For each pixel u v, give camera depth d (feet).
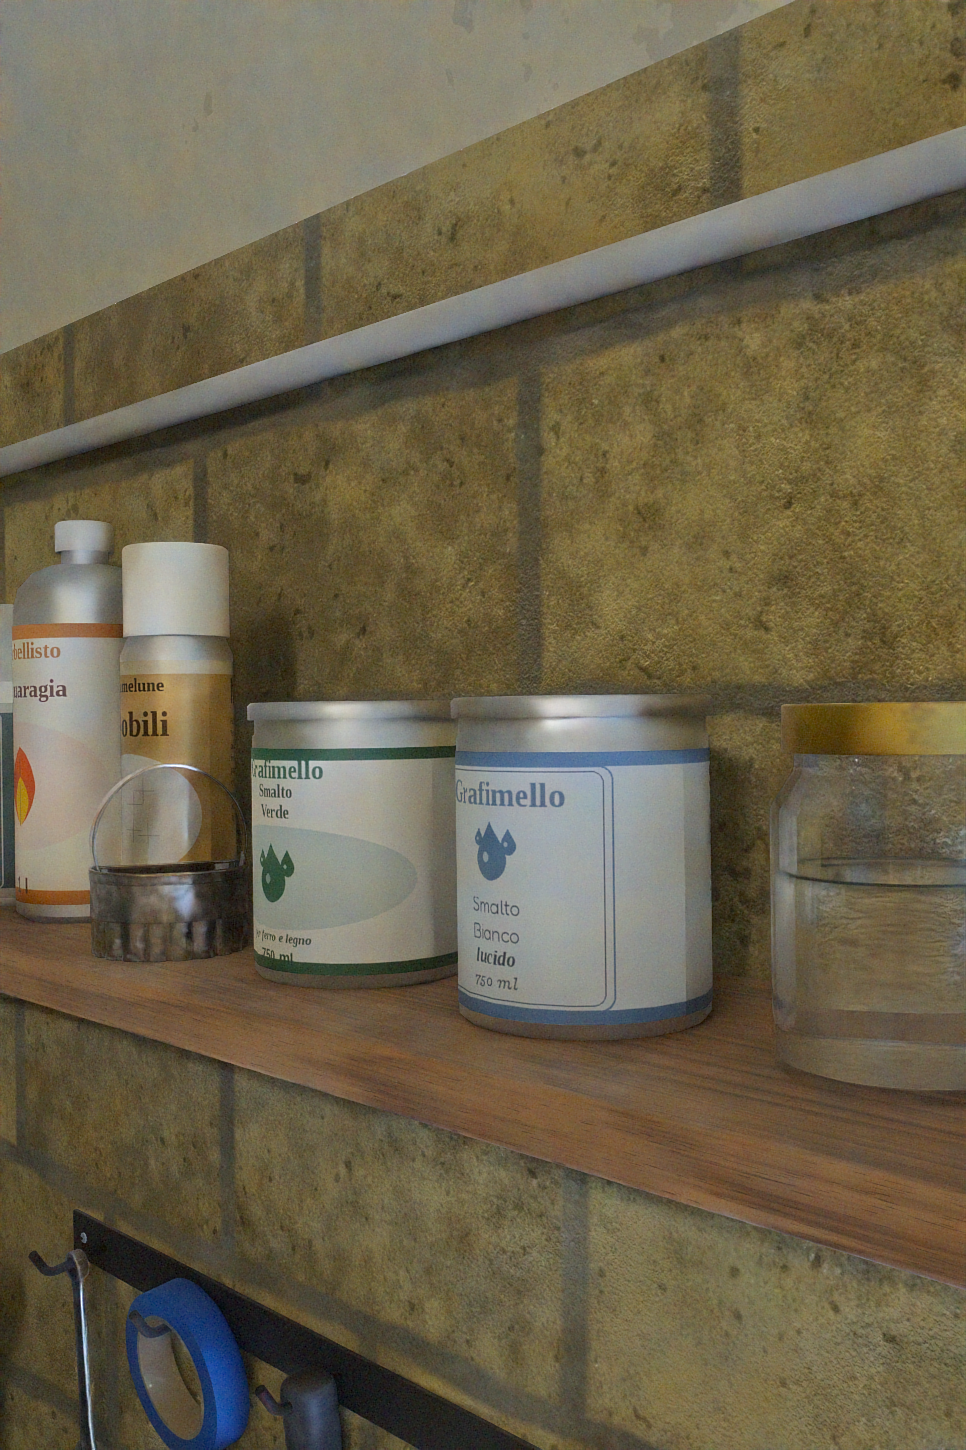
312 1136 2.801
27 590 2.645
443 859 2.024
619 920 1.632
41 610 2.615
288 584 2.840
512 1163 2.387
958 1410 1.799
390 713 1.964
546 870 1.639
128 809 2.430
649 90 2.145
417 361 2.544
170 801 2.399
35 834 2.622
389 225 2.597
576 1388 2.285
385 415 2.611
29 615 2.627
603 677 2.226
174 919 2.198
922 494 1.821
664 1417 2.151
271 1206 2.907
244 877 2.308
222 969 2.130
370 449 2.645
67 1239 3.564
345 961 1.960
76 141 3.269
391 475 2.601
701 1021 1.717
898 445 1.846
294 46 2.676
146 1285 3.255
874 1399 1.887
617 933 1.631
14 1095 3.776
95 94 3.167
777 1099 1.379
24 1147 3.736
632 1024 1.638
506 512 2.381
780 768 1.985
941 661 1.805
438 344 2.411
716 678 2.065
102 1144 3.426
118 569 2.704
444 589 2.497
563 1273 2.303
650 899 1.644
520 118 2.344
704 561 2.078
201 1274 3.093
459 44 2.393
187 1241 3.147
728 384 2.043
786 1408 1.989
